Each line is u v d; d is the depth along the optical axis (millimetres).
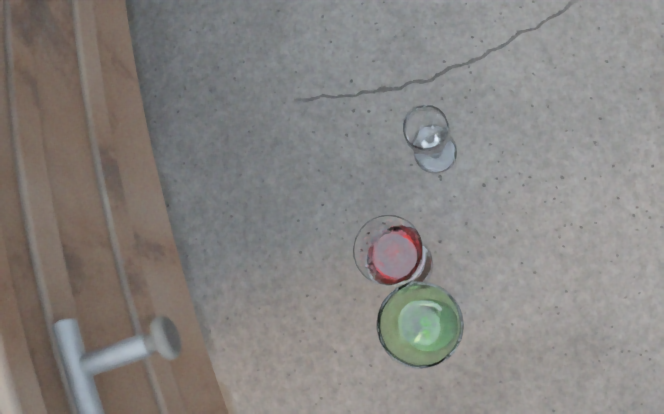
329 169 1160
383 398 1083
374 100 1183
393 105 1181
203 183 1157
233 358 1096
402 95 1185
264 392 1085
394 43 1204
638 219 1139
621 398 1080
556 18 1211
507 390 1085
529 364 1093
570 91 1184
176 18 1222
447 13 1215
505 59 1196
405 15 1215
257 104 1184
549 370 1091
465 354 1097
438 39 1205
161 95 1191
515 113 1176
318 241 1135
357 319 1109
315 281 1122
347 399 1083
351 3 1221
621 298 1113
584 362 1093
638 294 1114
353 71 1194
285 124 1176
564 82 1187
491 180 1154
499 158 1161
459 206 1146
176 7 1227
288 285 1121
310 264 1128
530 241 1133
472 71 1192
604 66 1192
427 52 1200
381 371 1092
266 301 1115
